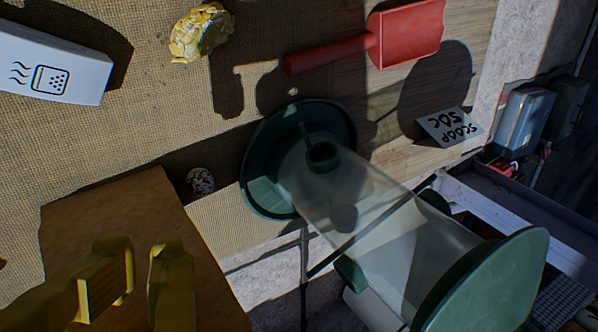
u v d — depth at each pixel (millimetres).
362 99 453
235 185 410
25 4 244
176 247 198
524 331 230
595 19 2300
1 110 264
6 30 230
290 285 1852
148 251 261
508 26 1834
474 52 529
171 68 316
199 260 250
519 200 1982
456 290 208
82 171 315
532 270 237
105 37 279
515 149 2181
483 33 520
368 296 1999
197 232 273
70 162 306
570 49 2299
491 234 2464
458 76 535
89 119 299
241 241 454
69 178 312
